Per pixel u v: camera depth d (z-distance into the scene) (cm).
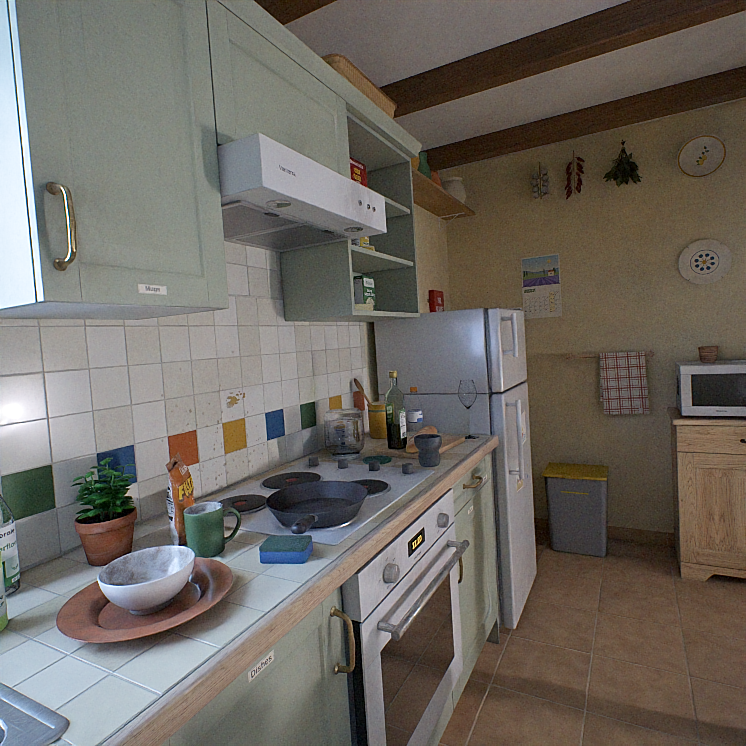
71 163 80.4
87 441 112.9
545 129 267.3
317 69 143.5
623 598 237.7
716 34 198.8
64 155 78.9
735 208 264.5
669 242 280.0
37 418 103.7
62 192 78.4
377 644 105.3
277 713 82.5
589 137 295.6
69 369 109.9
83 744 53.7
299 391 184.9
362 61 201.6
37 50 75.8
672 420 248.0
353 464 167.5
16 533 99.4
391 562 112.6
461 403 215.1
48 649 72.0
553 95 241.5
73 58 81.2
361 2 166.6
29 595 89.2
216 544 100.8
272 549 95.4
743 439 235.3
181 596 83.9
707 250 270.8
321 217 132.0
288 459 177.7
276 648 82.7
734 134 262.4
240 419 156.8
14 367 100.1
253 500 132.2
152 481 127.6
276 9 150.4
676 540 274.2
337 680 98.7
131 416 123.2
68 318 108.1
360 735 103.4
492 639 209.9
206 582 86.2
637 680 182.3
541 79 225.4
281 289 177.8
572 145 300.3
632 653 197.5
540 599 241.6
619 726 161.9
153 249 93.1
